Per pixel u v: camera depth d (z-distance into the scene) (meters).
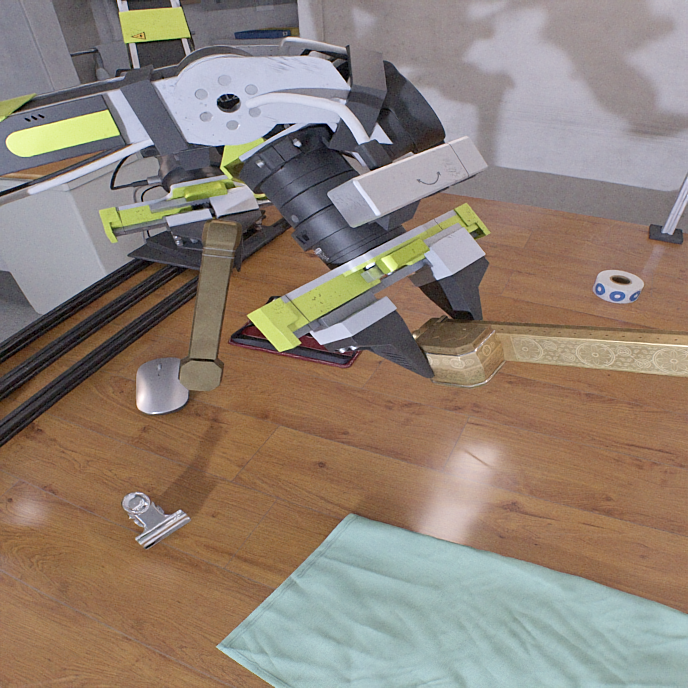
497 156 1.415
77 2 1.889
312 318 0.299
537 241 0.919
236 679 0.360
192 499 0.497
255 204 0.463
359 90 0.258
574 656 0.365
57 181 0.326
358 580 0.426
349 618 0.398
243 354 0.675
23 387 0.628
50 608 0.403
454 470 0.522
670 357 0.271
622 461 0.524
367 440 0.557
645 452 0.532
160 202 0.452
